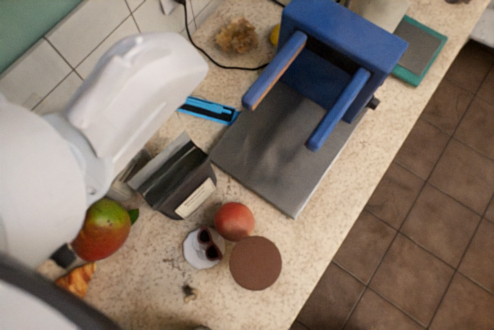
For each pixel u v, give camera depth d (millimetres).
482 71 1789
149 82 172
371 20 700
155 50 166
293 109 724
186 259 640
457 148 1648
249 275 522
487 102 1730
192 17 772
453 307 1419
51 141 151
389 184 1585
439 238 1509
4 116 143
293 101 730
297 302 627
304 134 706
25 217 130
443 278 1455
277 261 529
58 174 148
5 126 138
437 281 1451
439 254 1487
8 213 123
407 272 1461
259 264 527
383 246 1495
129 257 649
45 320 82
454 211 1549
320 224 673
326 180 702
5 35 445
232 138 702
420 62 765
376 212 1544
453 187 1585
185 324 613
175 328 610
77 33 526
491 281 1454
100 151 189
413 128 1680
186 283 635
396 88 773
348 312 1408
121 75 156
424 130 1677
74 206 157
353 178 704
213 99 759
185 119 742
